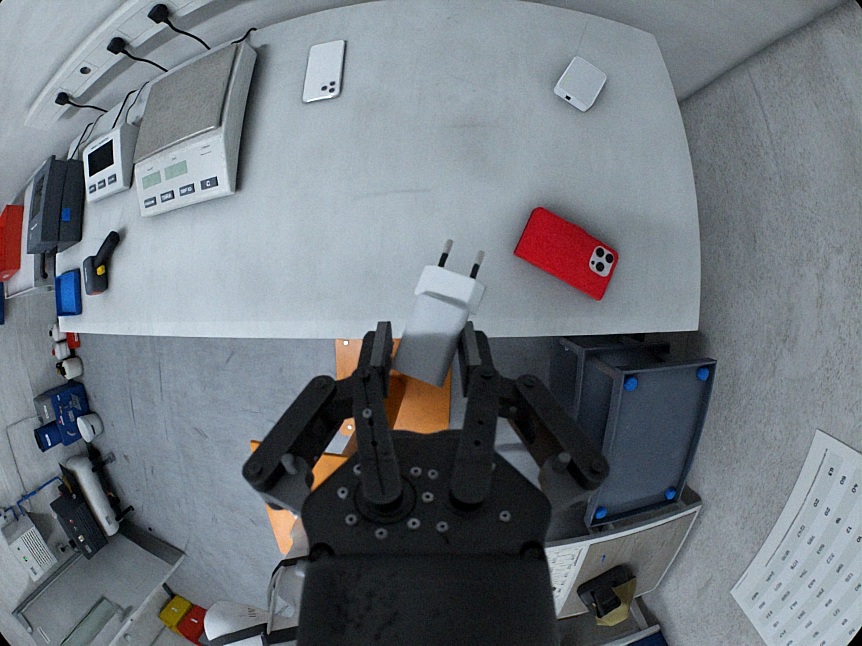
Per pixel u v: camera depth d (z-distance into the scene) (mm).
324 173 491
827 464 236
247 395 1468
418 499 95
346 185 492
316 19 442
